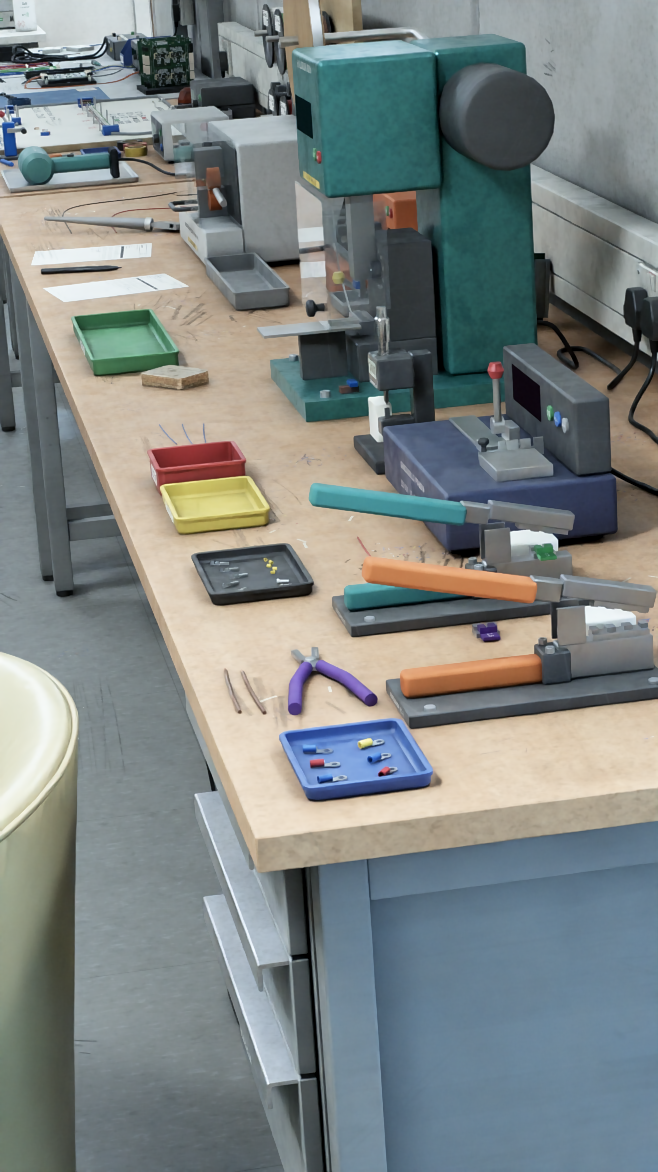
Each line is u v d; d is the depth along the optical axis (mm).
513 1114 2141
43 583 5652
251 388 3458
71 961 2446
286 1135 2234
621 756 2067
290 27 3612
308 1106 2114
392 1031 2100
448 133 3190
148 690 4919
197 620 2485
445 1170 2144
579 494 2628
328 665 2294
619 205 3527
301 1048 2098
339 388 3282
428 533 2726
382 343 2996
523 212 3288
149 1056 3472
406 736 2104
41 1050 2353
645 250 3246
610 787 2005
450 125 3165
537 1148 2154
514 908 2089
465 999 2104
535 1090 2139
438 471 2692
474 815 1981
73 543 5948
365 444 3051
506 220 3287
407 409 3270
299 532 2761
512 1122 2143
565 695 2178
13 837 2222
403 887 2025
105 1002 3639
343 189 3218
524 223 3292
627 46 3406
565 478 2633
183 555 2705
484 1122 2138
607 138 3548
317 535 2746
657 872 2103
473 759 2082
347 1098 2062
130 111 6595
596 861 2049
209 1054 3467
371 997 2041
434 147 3224
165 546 2742
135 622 5337
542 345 3605
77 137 6133
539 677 2207
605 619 2249
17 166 5831
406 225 3991
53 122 6467
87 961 3773
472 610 2420
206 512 2852
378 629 2405
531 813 1989
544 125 3129
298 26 3545
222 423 3272
